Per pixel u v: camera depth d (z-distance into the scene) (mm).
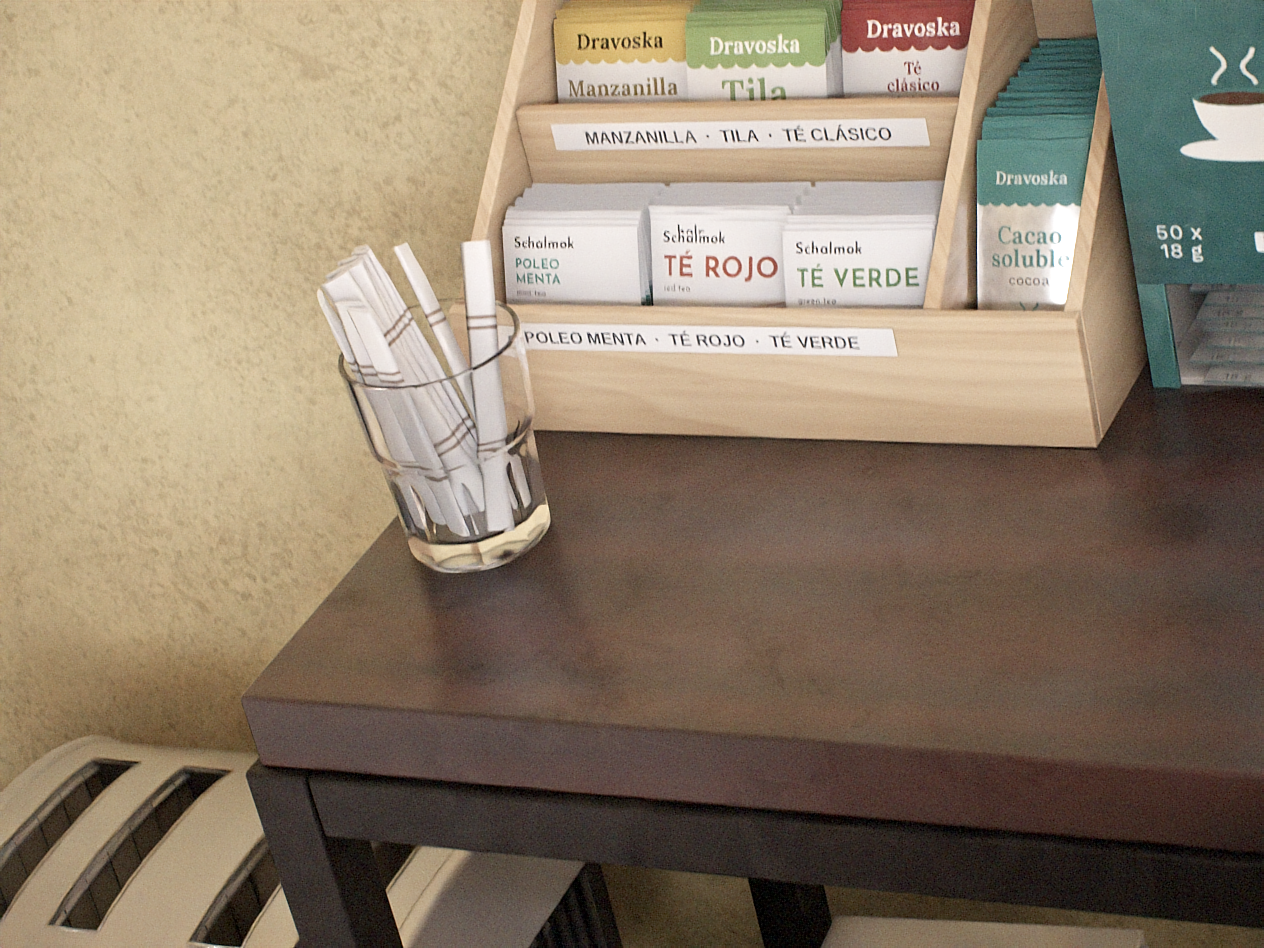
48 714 1920
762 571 1227
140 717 1888
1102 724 1095
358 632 1252
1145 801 1077
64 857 1660
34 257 1731
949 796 1111
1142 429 1258
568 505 1303
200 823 1660
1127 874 1091
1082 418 1248
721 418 1319
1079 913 1672
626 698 1171
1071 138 1267
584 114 1364
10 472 1825
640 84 1385
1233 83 1200
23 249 1731
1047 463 1251
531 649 1214
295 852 1257
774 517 1260
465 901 1580
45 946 1612
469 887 1583
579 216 1352
